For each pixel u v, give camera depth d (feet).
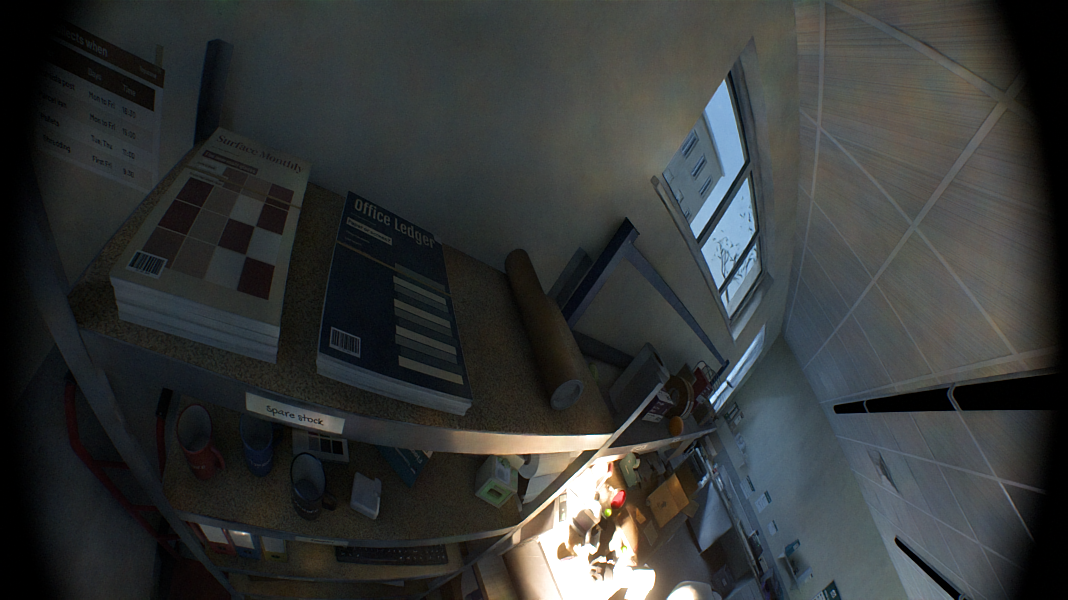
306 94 1.157
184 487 0.765
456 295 1.885
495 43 1.546
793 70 2.457
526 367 1.967
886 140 1.497
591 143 2.279
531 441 1.662
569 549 4.649
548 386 1.868
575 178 2.426
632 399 2.300
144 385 1.087
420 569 2.904
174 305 0.420
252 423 1.301
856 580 6.703
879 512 5.903
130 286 0.282
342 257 1.197
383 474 2.123
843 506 8.617
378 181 1.745
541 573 3.974
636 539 5.808
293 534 1.288
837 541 8.346
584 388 2.352
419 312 1.399
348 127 1.433
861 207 2.594
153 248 0.365
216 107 0.767
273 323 0.707
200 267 0.515
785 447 12.489
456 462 2.741
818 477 10.354
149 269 0.341
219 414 1.187
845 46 1.424
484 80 1.675
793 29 2.010
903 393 2.786
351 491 1.794
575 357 2.565
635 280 3.612
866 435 5.656
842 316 5.017
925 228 1.343
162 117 0.577
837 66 1.710
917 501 2.848
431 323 1.418
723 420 15.973
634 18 1.694
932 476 2.134
